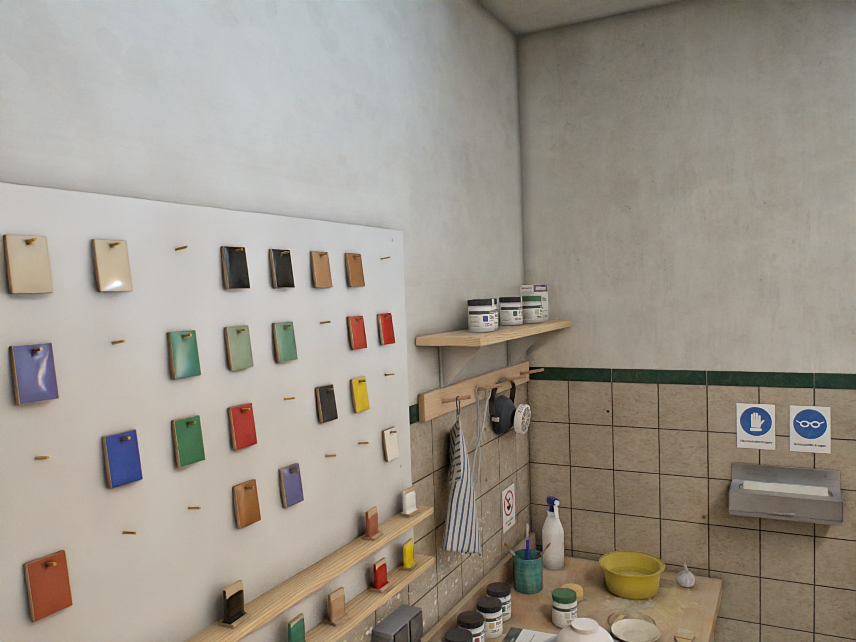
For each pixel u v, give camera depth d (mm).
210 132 1110
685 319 2174
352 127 1476
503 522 2220
